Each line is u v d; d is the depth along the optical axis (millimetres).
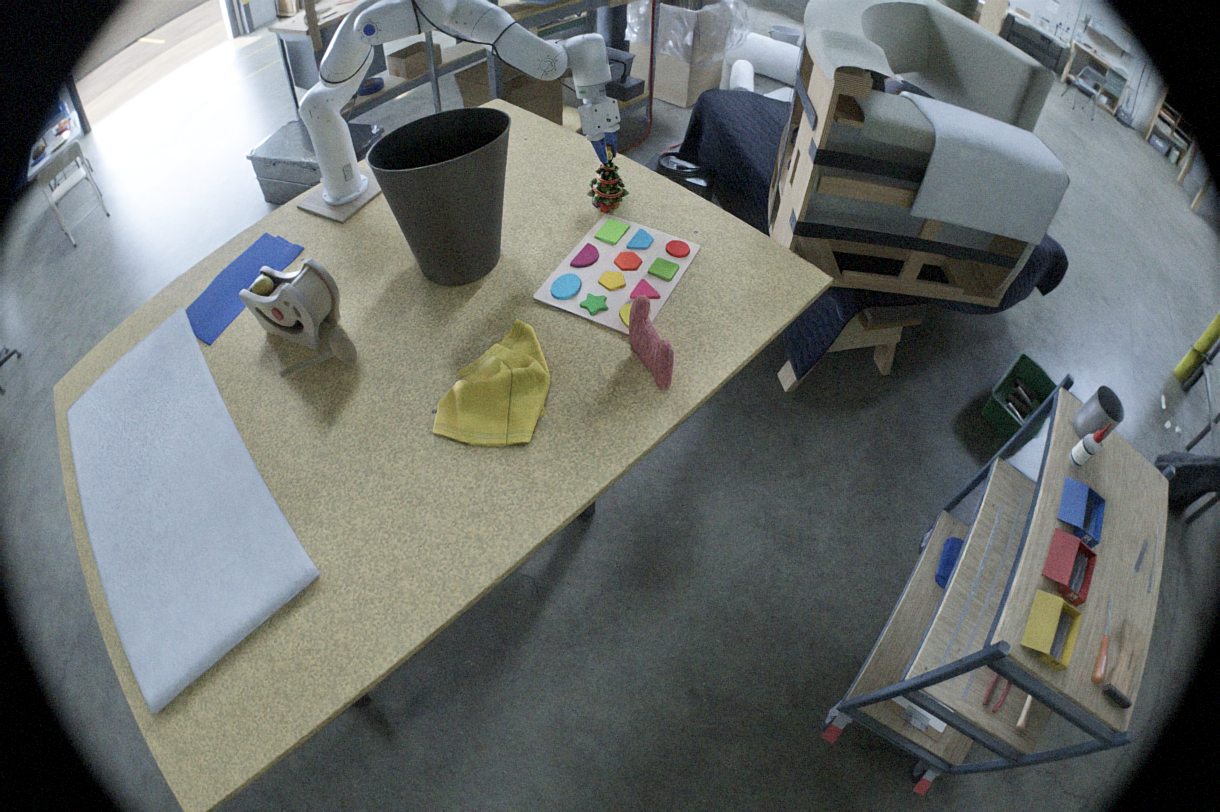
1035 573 819
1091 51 5460
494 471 875
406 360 991
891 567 1726
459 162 863
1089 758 1222
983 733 940
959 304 1869
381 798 1261
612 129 1113
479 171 908
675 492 1874
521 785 1330
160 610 668
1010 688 983
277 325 993
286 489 835
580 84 1013
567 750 1399
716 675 1536
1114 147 4717
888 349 2030
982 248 1752
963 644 1059
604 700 1488
